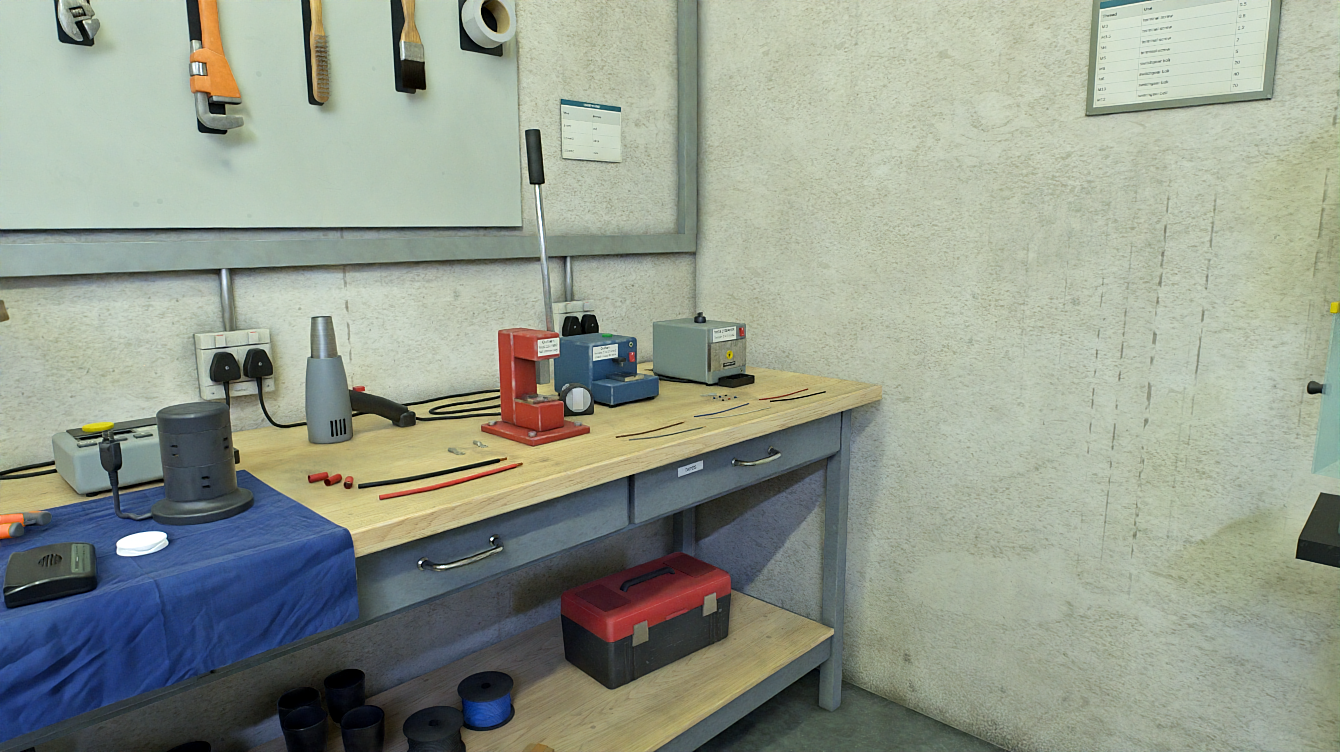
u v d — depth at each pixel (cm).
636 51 226.2
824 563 215.1
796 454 191.8
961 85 189.7
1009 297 188.5
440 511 117.0
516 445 150.4
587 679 191.7
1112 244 171.9
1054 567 189.3
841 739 208.2
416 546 121.1
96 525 109.5
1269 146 151.1
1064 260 179.0
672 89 238.0
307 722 163.4
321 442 151.4
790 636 211.5
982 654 204.7
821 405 186.8
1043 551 190.6
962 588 206.1
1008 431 192.7
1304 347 151.4
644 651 191.5
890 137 203.7
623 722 174.9
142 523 110.4
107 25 136.9
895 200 205.1
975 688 207.2
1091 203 173.7
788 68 221.7
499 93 194.0
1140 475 174.0
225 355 152.2
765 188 232.2
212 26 144.4
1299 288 150.7
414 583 121.6
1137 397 172.4
